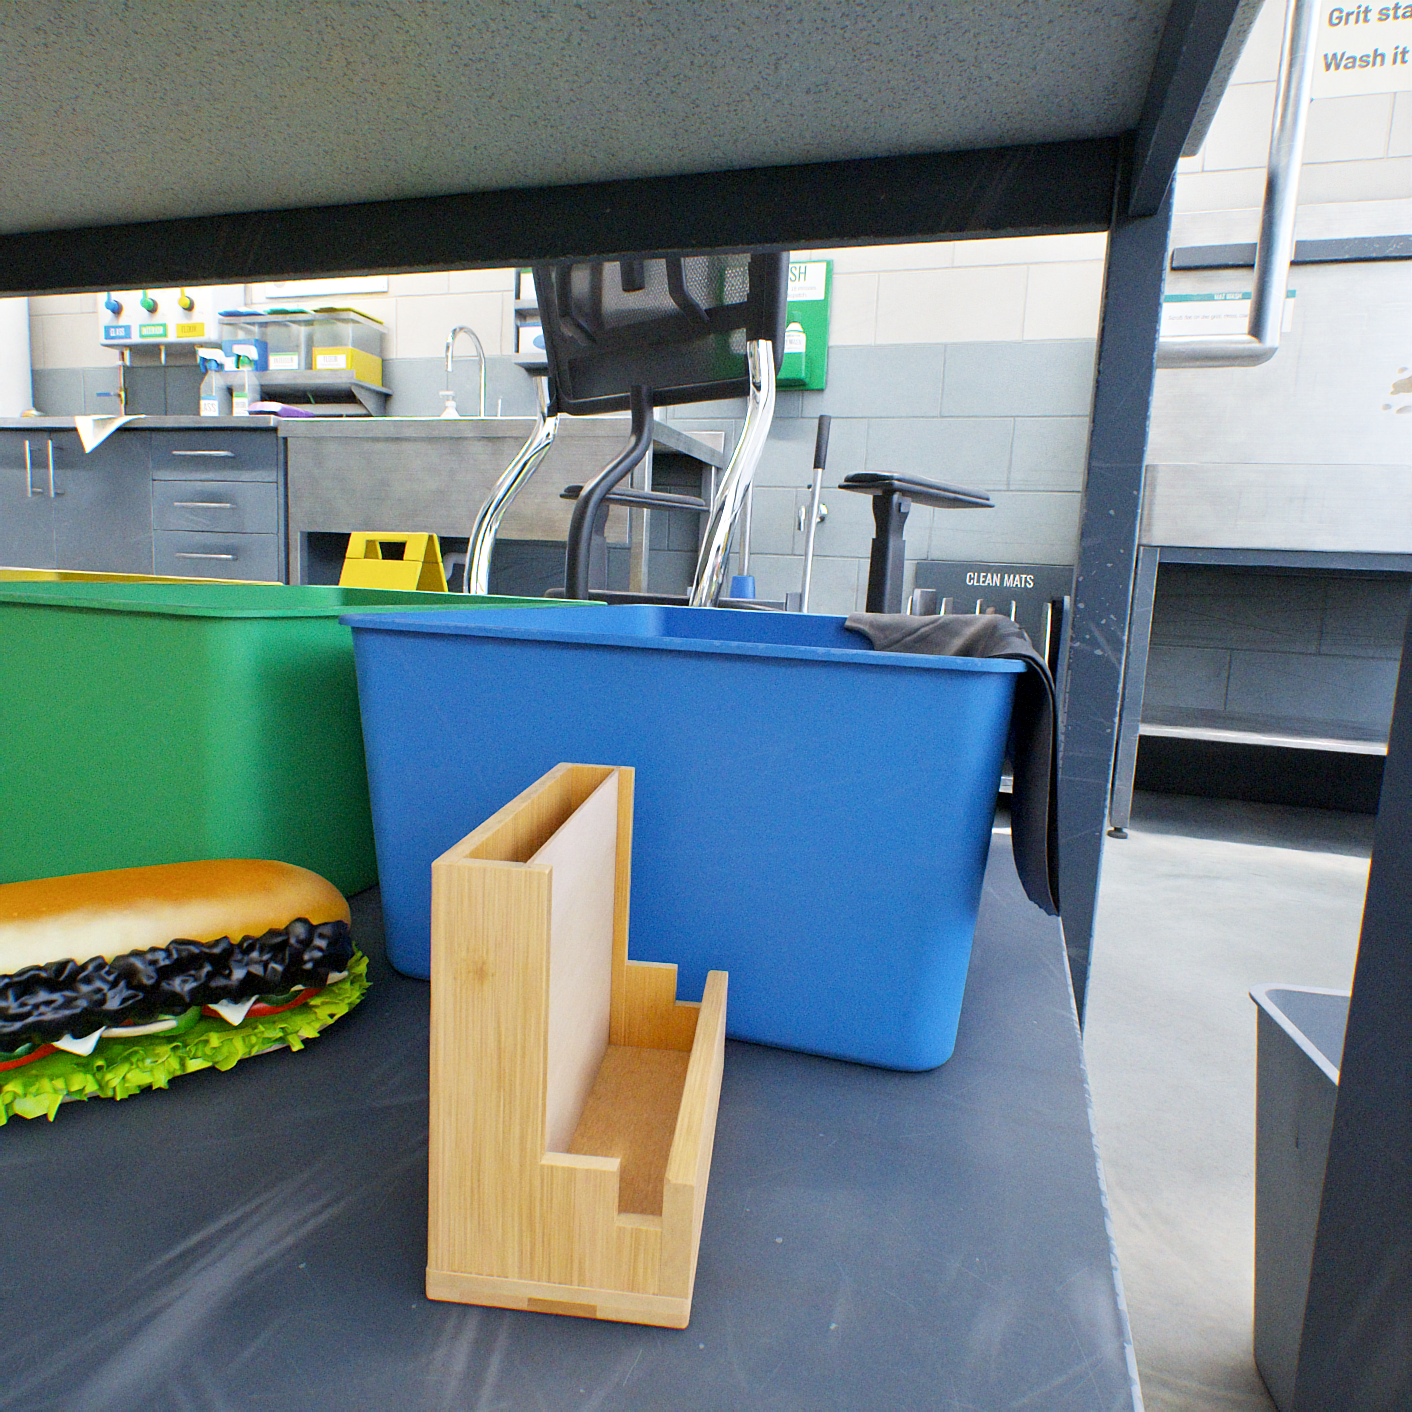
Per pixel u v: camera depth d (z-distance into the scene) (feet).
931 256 8.508
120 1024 1.125
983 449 8.557
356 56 2.028
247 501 8.817
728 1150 1.050
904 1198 0.982
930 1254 0.901
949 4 1.750
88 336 11.604
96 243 3.176
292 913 1.200
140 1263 0.842
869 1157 1.050
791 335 8.678
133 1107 1.077
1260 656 8.058
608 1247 0.791
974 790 1.136
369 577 6.763
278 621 1.489
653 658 1.216
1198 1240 2.517
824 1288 0.851
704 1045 1.006
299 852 1.618
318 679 1.594
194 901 1.145
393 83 2.135
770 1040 1.269
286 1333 0.773
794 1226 0.931
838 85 2.052
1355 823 7.536
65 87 2.227
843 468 8.962
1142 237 2.193
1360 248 7.375
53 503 9.570
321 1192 0.948
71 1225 0.885
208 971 1.115
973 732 1.118
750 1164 1.027
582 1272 0.796
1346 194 7.503
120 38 2.002
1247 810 7.822
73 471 9.433
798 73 2.011
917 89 2.052
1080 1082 1.234
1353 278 7.487
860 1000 1.219
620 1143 1.002
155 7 1.882
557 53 1.979
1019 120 2.165
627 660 1.227
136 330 10.746
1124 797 6.656
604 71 2.041
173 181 2.758
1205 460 7.950
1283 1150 1.943
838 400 8.905
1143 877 5.789
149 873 1.193
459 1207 0.799
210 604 2.481
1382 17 7.302
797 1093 1.174
